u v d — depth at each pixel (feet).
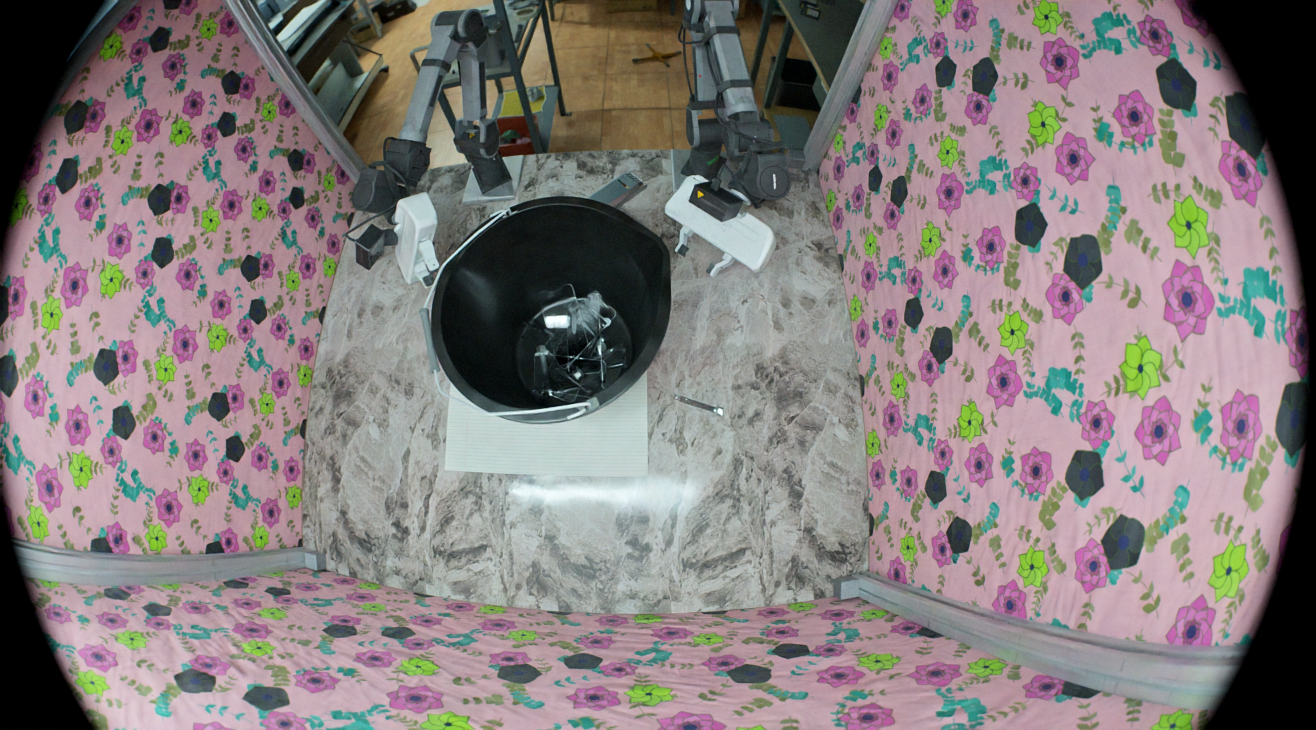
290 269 2.175
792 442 2.455
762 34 5.634
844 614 1.843
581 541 2.289
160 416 1.045
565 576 2.231
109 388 0.667
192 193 1.123
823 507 2.351
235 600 1.095
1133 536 0.523
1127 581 0.493
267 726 0.452
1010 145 1.021
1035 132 0.865
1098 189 0.651
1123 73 0.342
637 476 2.394
